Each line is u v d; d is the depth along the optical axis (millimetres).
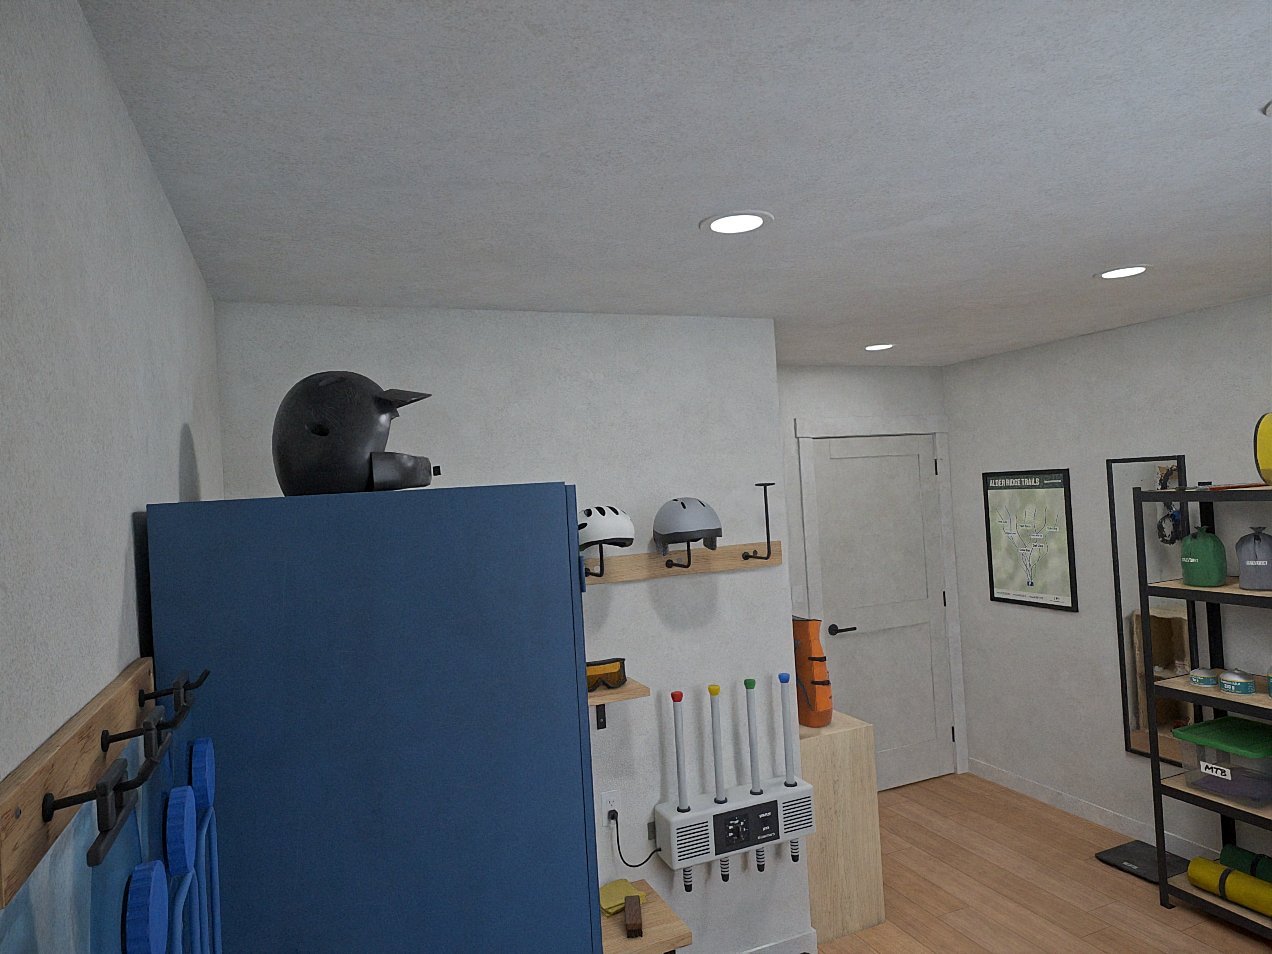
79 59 944
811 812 2906
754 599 3018
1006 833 3960
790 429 4403
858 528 4570
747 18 1069
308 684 1162
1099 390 3891
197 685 1007
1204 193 1903
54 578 748
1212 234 2266
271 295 2322
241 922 1118
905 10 1072
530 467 2701
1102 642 3943
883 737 4586
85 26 981
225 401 2353
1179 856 3586
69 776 692
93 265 957
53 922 695
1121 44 1194
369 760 1190
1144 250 2398
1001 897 3378
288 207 1647
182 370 1643
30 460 700
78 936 762
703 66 1186
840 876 3164
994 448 4499
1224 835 3414
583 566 1328
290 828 1146
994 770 4597
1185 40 1193
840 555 4515
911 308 3056
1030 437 4273
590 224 1865
